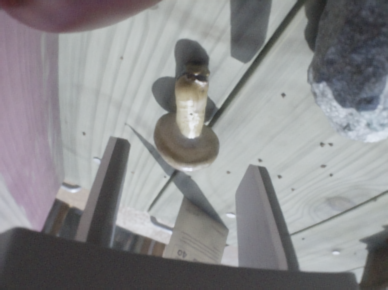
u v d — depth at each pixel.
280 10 0.114
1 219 0.167
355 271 0.352
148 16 0.133
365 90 0.083
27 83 0.142
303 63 0.132
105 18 0.069
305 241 0.299
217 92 0.162
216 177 0.236
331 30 0.087
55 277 0.058
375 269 0.265
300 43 0.124
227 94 0.163
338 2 0.083
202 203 0.283
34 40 0.127
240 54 0.138
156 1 0.071
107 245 0.083
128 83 0.175
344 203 0.219
